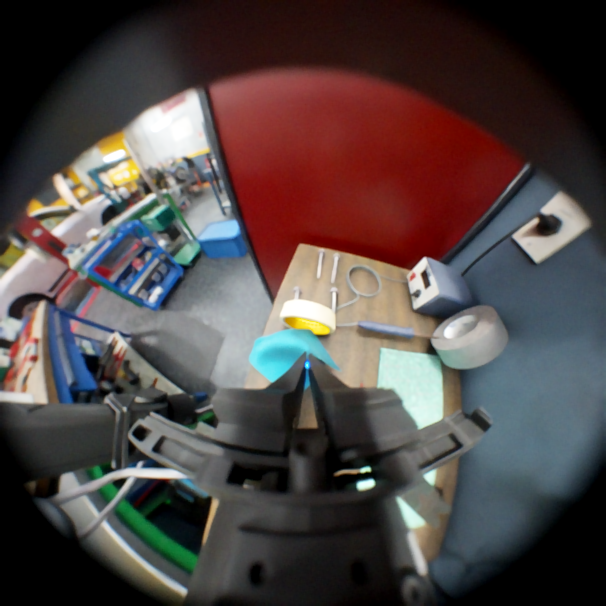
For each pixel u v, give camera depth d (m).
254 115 0.138
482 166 0.099
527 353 0.075
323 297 0.291
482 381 0.141
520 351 0.088
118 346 0.629
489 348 0.109
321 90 0.097
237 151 0.202
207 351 0.929
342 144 0.173
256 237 0.445
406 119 0.104
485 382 0.134
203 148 2.810
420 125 0.103
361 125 0.136
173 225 1.447
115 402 0.051
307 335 0.217
